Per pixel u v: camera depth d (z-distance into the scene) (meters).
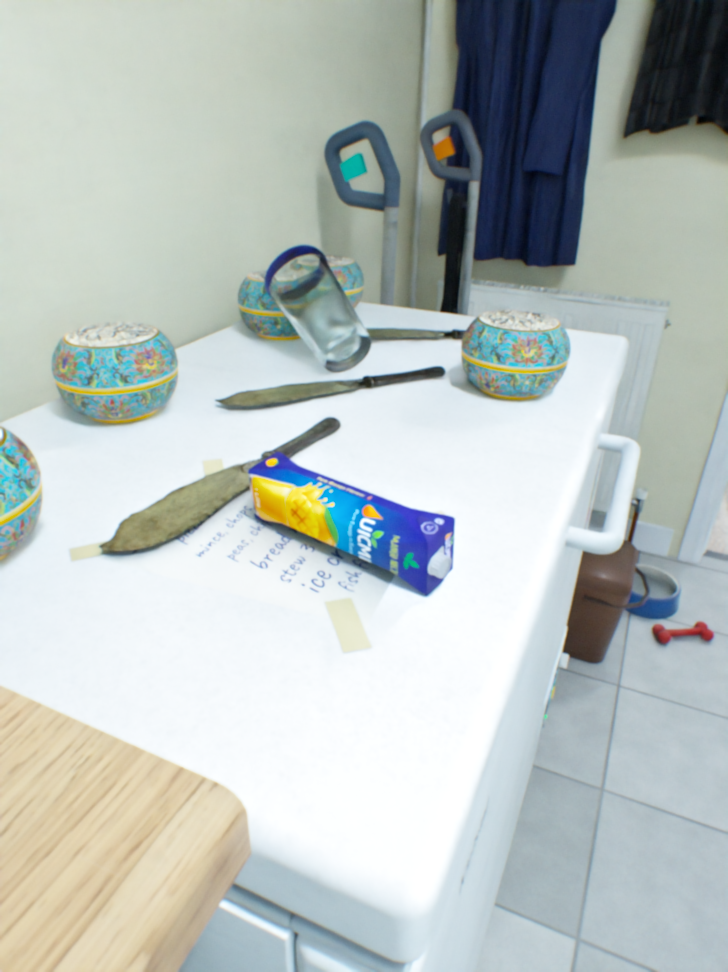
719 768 1.344
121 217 0.911
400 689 0.373
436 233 1.891
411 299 1.975
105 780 0.248
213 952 0.369
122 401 0.655
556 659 1.193
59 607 0.429
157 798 0.242
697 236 1.632
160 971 0.213
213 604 0.435
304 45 1.220
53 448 0.634
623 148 1.616
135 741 0.338
